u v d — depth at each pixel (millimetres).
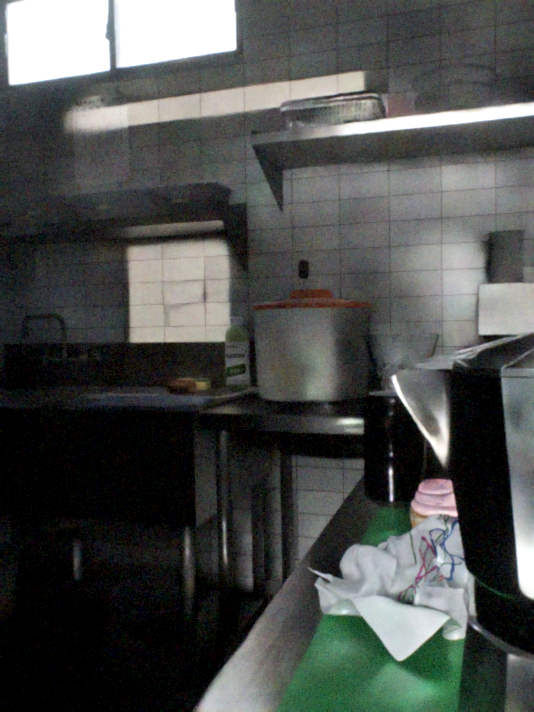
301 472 2043
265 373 1597
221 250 2089
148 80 2138
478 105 1689
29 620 1931
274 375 1571
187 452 1500
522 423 219
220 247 2089
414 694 334
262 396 1621
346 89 1945
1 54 2403
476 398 233
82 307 2253
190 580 1537
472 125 1597
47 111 2258
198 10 2139
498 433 226
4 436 1651
